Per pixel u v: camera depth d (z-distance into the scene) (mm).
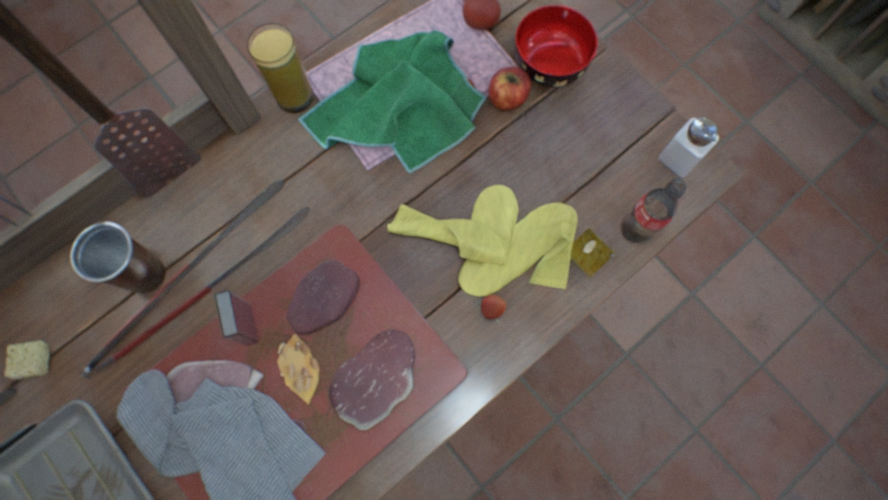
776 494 1640
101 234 802
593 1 2073
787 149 1924
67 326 873
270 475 785
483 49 998
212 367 826
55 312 878
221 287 890
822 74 2001
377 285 878
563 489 1642
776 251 1830
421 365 847
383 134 931
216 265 899
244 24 2039
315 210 924
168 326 874
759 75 1998
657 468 1660
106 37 2023
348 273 862
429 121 953
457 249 908
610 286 894
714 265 1817
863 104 1953
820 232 1848
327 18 2048
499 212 922
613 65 996
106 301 883
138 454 825
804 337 1759
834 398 1712
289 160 946
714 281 1803
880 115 1929
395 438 821
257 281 893
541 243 905
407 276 896
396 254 905
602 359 1739
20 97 1960
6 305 880
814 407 1705
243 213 896
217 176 938
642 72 1997
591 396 1710
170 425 795
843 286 1802
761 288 1798
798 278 1810
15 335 869
